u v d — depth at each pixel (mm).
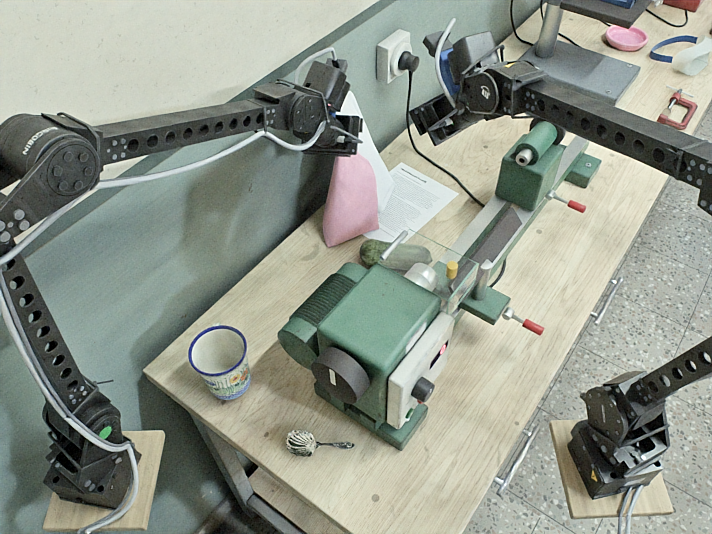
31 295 646
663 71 1644
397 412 827
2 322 773
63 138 553
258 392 1006
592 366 1994
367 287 842
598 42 1749
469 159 1400
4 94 641
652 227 2415
